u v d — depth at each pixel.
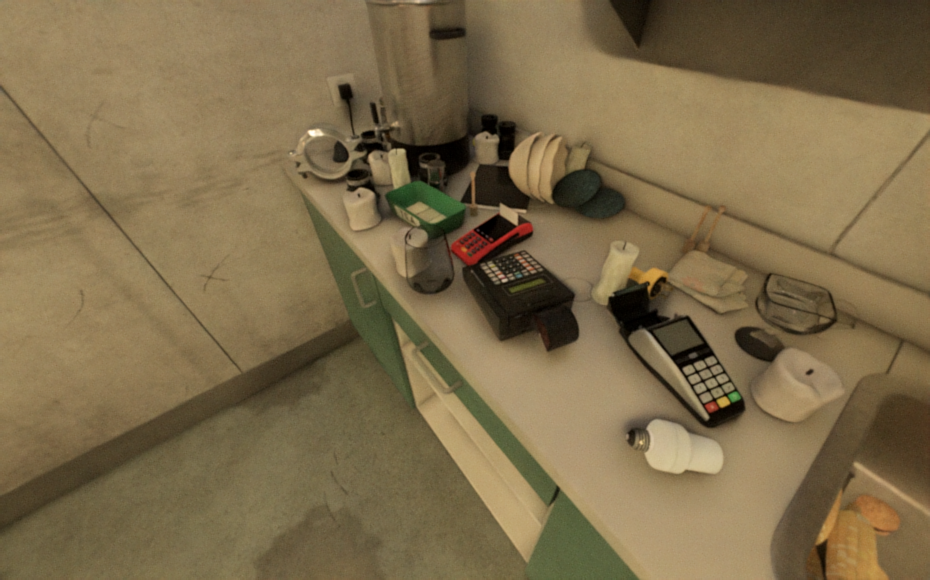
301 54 0.995
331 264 1.341
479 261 0.719
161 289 1.093
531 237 0.794
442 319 0.620
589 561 0.542
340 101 1.111
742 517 0.399
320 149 1.161
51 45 0.729
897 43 0.464
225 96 0.942
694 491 0.418
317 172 0.974
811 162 0.580
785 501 0.409
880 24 0.468
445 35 0.758
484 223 0.773
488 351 0.569
